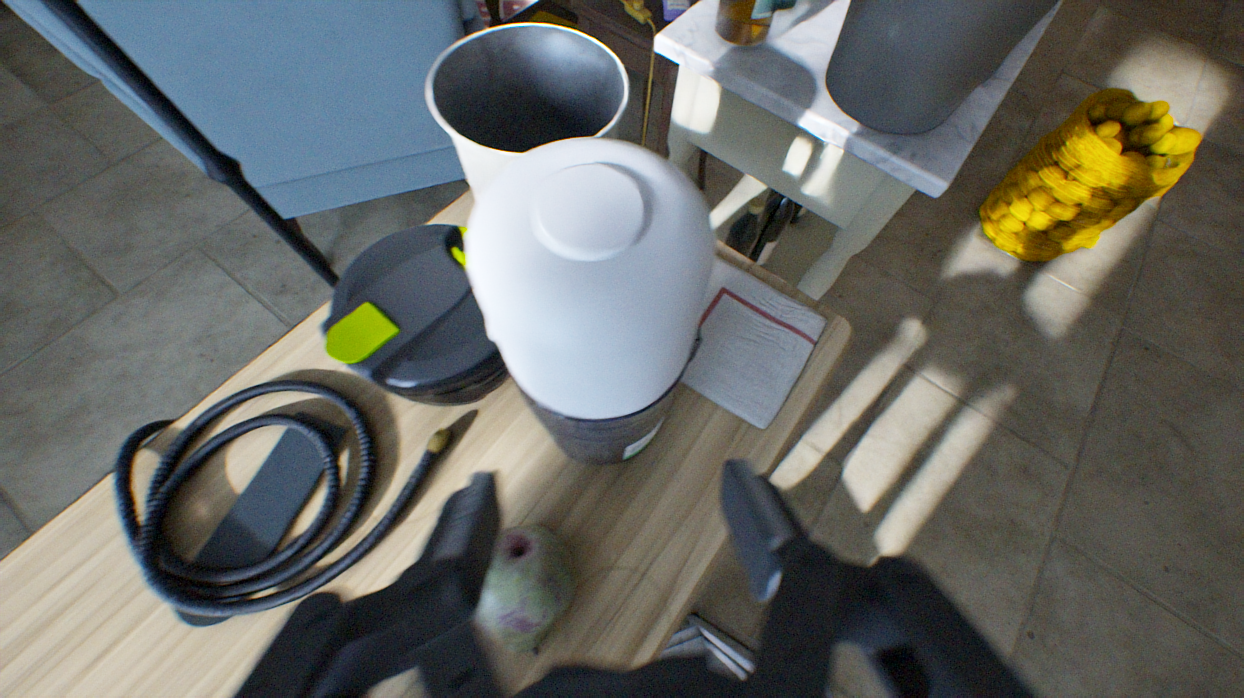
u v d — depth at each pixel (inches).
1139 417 50.55
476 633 3.04
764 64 22.56
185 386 46.54
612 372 6.96
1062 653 40.63
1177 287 58.39
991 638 40.83
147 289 50.84
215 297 50.86
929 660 3.17
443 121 11.76
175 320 49.48
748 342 16.75
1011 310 55.58
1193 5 86.64
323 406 15.19
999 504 45.80
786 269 46.67
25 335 47.94
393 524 13.81
